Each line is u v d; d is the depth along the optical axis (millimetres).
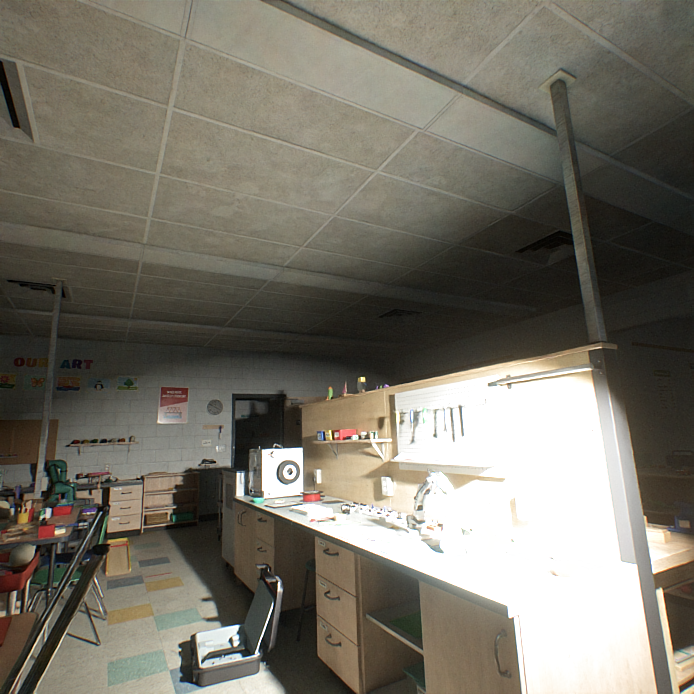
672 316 4854
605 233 3736
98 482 6220
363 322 6345
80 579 598
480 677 1366
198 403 7411
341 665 2123
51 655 571
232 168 2652
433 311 5913
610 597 1486
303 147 2480
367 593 2061
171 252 3680
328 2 1664
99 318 5501
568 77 2039
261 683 2288
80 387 6625
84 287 4522
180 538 5860
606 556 1685
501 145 2461
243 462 9730
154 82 2001
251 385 7918
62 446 6371
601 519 1711
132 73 1948
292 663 2480
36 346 6458
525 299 5531
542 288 5125
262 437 10048
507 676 1268
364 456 3305
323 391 8597
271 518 3128
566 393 1878
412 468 2733
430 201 3115
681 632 2672
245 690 2229
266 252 3856
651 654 1531
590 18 1769
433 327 6801
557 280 4869
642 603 1562
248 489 4175
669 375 5987
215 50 1793
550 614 1339
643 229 3687
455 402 2325
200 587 3843
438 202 3132
